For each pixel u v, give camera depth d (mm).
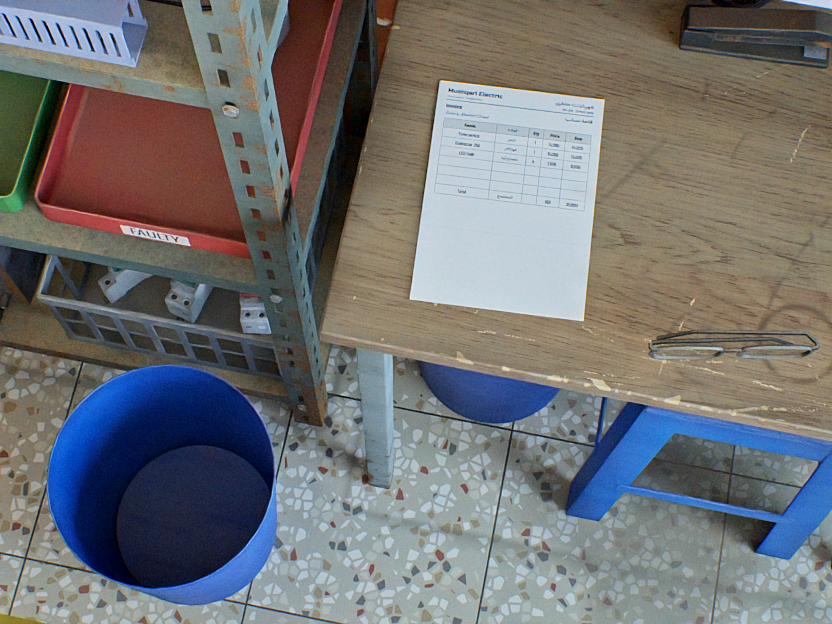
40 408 1954
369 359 1365
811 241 1230
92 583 1875
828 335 1202
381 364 1373
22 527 1899
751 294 1214
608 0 1309
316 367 1740
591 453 1790
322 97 1521
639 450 1608
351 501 1912
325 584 1875
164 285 1892
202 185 1482
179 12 1076
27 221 1472
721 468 1928
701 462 1930
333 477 1922
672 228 1234
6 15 1025
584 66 1286
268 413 1952
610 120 1268
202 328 1697
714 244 1229
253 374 1850
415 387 1965
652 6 1307
